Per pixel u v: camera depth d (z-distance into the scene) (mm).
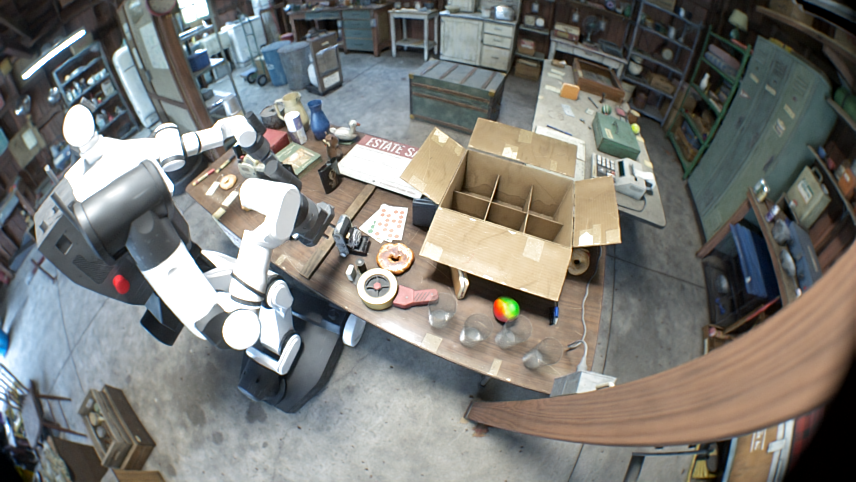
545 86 1741
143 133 3216
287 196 476
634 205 932
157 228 280
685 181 1988
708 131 1693
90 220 187
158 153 573
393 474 772
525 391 1031
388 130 2665
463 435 906
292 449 834
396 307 729
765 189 680
